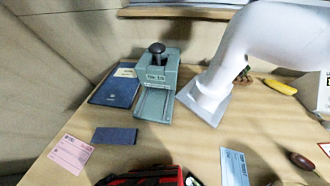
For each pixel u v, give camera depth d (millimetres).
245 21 123
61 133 273
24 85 491
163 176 136
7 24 403
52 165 220
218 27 331
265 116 300
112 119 304
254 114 306
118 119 304
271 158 224
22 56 469
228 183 197
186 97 338
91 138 265
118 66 474
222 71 193
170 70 243
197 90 281
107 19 375
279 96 354
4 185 382
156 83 300
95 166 221
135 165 224
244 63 167
